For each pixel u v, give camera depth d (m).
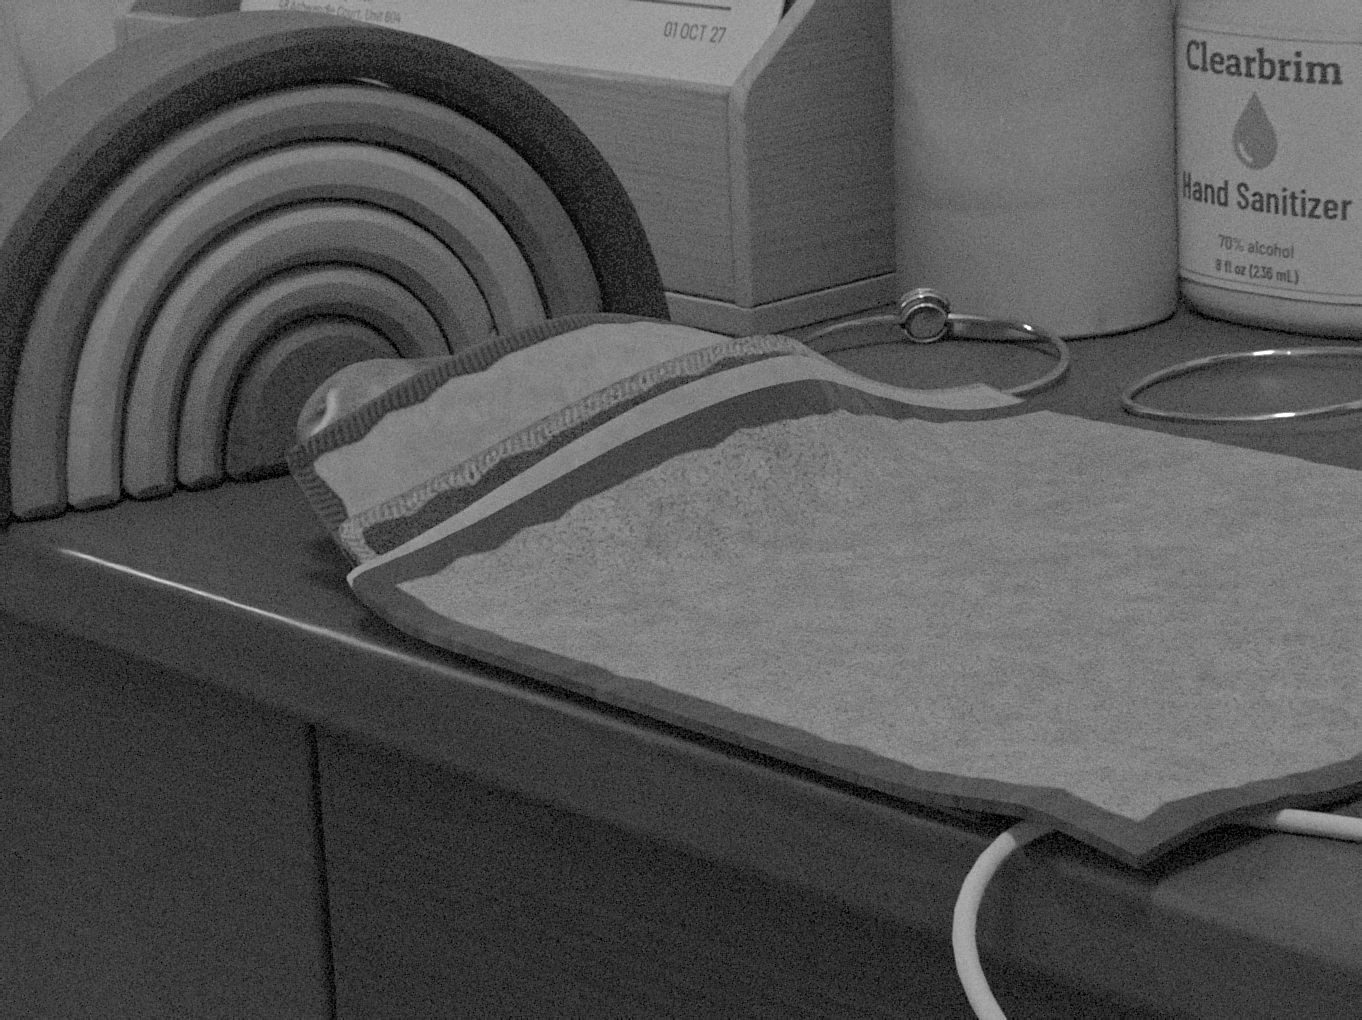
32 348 0.752
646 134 0.903
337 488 0.696
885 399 0.755
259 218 0.774
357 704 0.680
